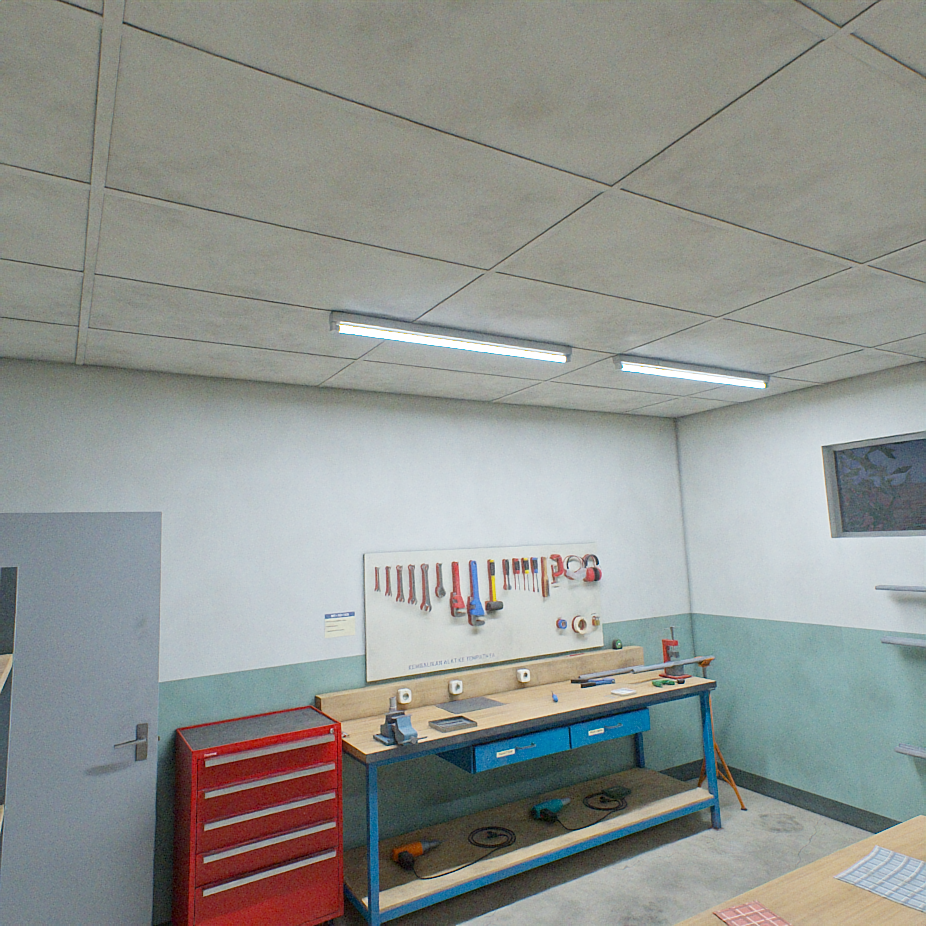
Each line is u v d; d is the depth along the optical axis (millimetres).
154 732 2974
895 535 4031
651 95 1438
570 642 4539
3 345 2927
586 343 3218
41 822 2720
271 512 3628
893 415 3992
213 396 3547
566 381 3977
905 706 3908
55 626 2818
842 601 4218
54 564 2842
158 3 1157
